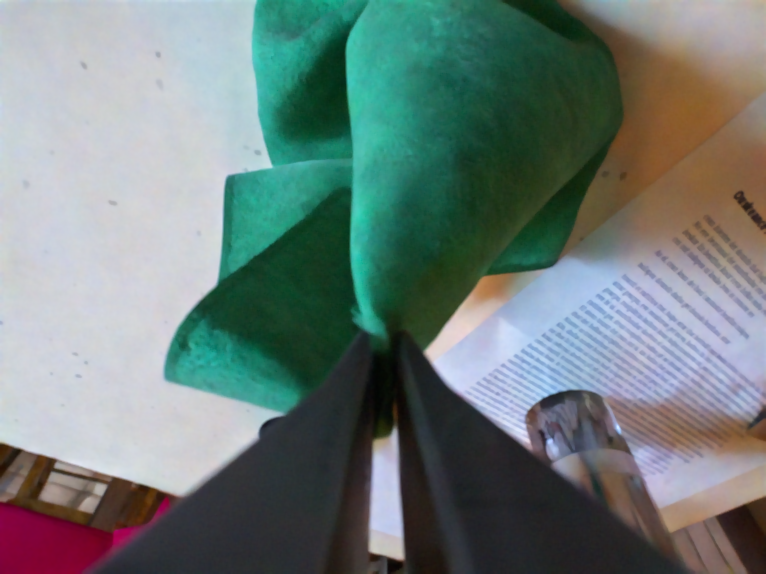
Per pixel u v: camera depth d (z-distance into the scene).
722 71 0.170
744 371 0.281
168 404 0.290
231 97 0.172
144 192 0.196
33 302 0.234
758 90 0.175
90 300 0.234
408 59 0.116
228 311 0.102
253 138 0.182
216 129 0.180
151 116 0.176
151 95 0.171
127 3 0.152
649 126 0.183
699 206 0.206
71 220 0.204
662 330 0.257
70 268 0.221
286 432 0.054
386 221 0.098
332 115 0.174
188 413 0.296
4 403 0.286
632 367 0.277
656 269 0.229
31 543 1.134
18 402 0.285
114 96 0.171
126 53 0.162
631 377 0.283
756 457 0.347
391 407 0.085
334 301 0.123
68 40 0.159
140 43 0.160
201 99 0.172
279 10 0.150
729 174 0.196
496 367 0.274
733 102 0.177
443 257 0.100
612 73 0.146
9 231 0.207
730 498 0.390
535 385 0.285
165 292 0.231
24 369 0.266
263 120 0.167
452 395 0.064
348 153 0.184
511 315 0.247
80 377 0.271
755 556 1.573
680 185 0.199
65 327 0.245
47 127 0.177
